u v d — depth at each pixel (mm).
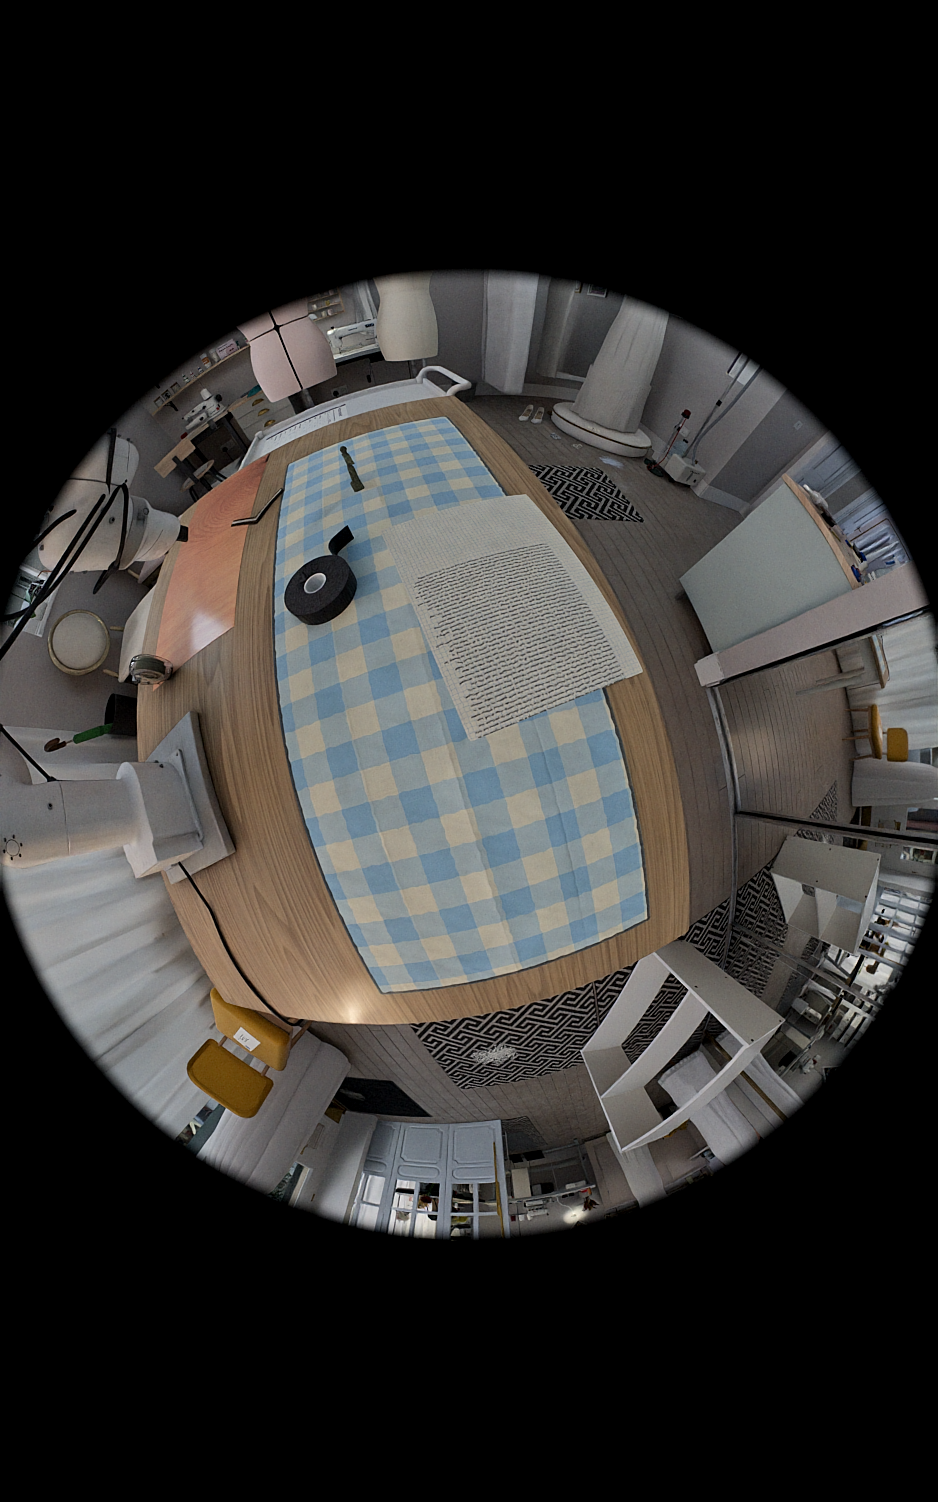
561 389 1021
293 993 238
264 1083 395
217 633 256
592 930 242
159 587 265
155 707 254
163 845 171
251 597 259
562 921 243
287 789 249
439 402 281
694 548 1058
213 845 230
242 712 253
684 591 956
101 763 524
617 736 250
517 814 247
